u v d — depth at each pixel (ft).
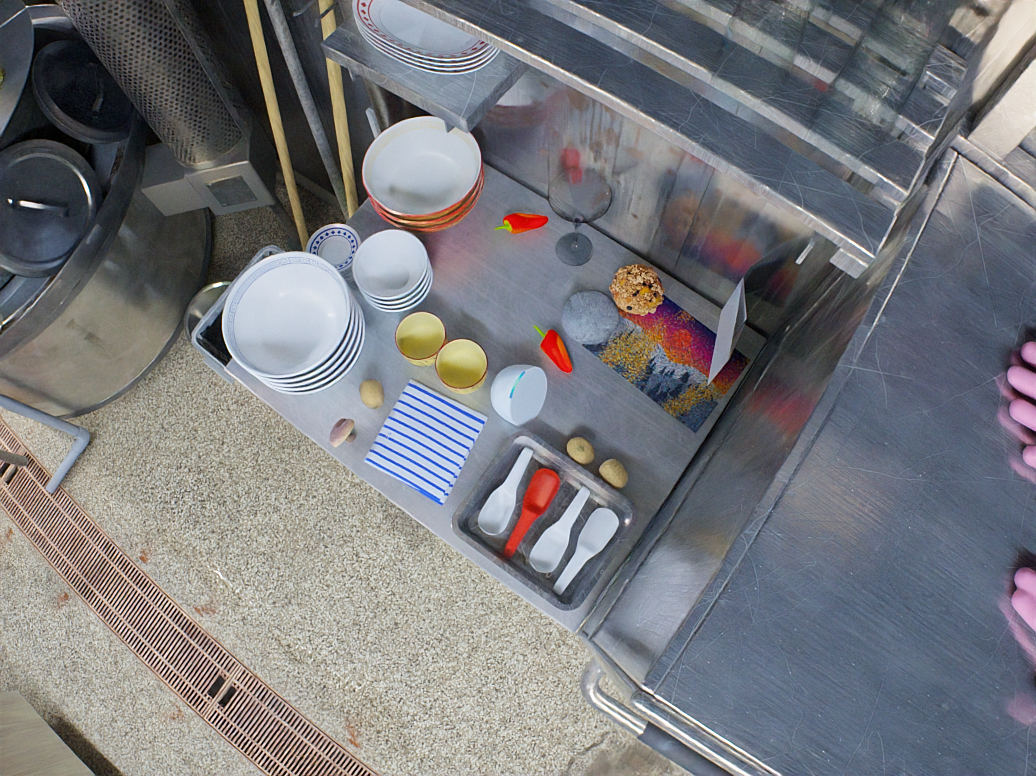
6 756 4.432
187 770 5.530
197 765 5.547
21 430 6.434
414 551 6.108
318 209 7.076
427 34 2.736
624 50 2.621
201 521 6.182
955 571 1.495
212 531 6.156
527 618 5.941
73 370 5.407
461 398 3.770
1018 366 1.592
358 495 6.249
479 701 5.743
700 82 2.519
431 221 3.662
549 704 5.733
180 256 5.999
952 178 1.797
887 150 1.552
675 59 1.645
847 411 1.608
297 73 3.993
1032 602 1.419
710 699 1.432
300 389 3.410
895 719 1.404
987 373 1.632
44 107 4.026
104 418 6.465
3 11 4.083
